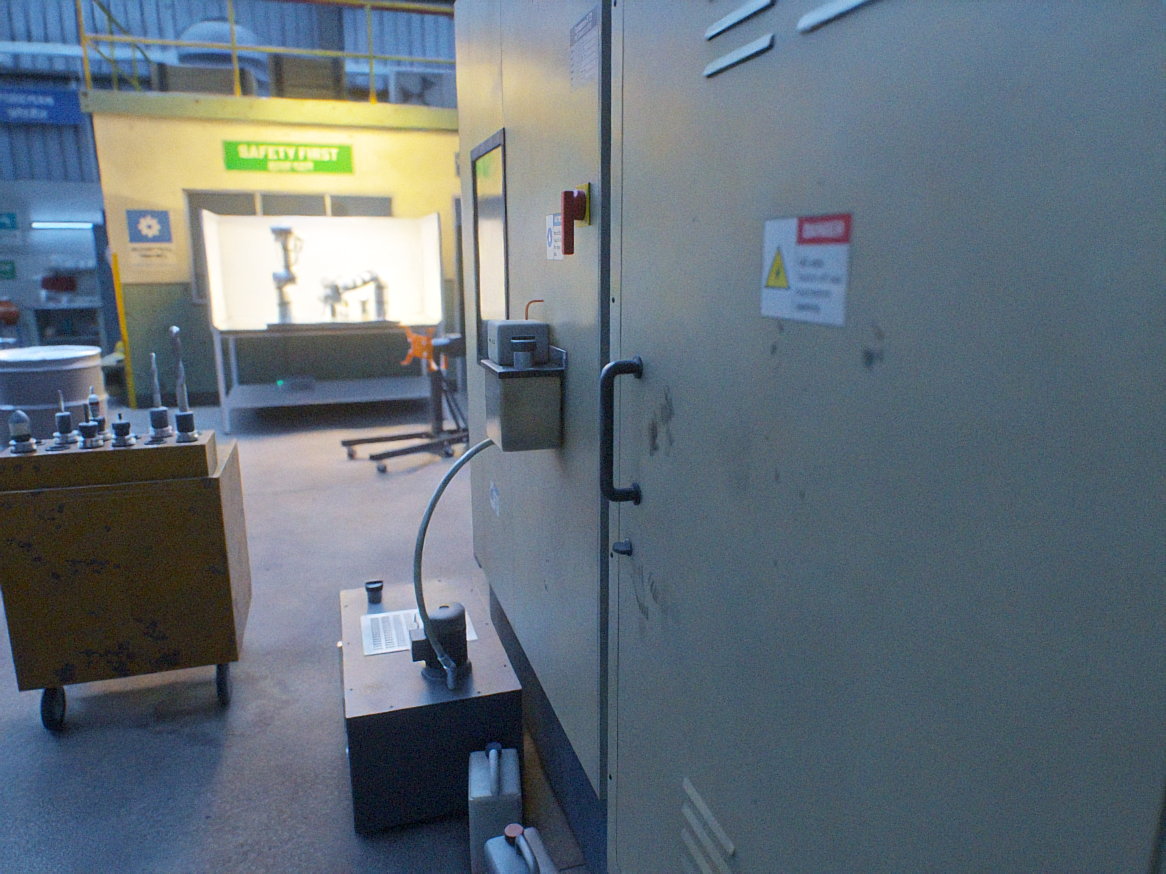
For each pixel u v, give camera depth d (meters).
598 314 1.370
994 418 0.560
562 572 1.716
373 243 8.017
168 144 7.441
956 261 0.584
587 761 1.630
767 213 0.827
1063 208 0.496
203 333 7.869
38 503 2.336
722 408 0.953
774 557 0.861
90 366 5.114
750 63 0.838
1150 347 0.450
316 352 8.224
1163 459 0.447
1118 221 0.463
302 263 7.843
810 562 0.795
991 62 0.541
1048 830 0.540
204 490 2.466
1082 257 0.486
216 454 2.659
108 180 7.359
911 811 0.674
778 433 0.836
